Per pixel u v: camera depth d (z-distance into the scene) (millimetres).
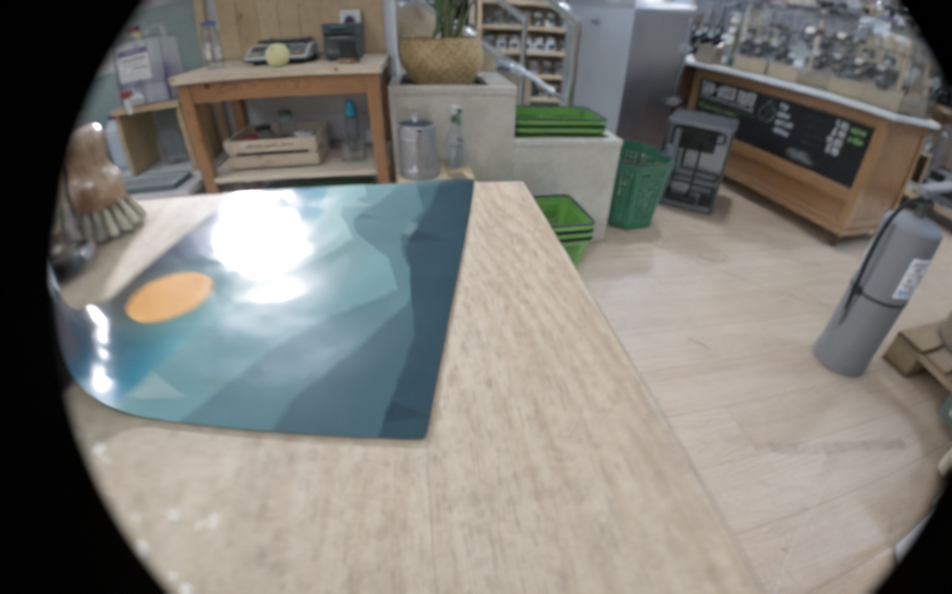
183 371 173
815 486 1047
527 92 3771
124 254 254
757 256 2162
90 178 248
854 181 2130
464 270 259
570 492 142
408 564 118
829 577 833
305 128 1773
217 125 1748
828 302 1825
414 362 189
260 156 1533
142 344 184
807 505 1000
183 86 1268
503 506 136
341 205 330
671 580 117
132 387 161
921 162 3123
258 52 1390
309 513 128
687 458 155
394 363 187
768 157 2656
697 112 2660
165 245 266
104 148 257
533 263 271
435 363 189
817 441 1176
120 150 1566
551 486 143
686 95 3407
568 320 222
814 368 1449
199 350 184
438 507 134
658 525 132
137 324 196
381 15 1670
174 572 103
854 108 2043
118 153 1569
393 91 1590
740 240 2313
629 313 1680
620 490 143
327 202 333
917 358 1353
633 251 2127
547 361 195
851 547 891
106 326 190
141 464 133
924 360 1324
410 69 1685
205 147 1405
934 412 1257
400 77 1808
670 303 1754
